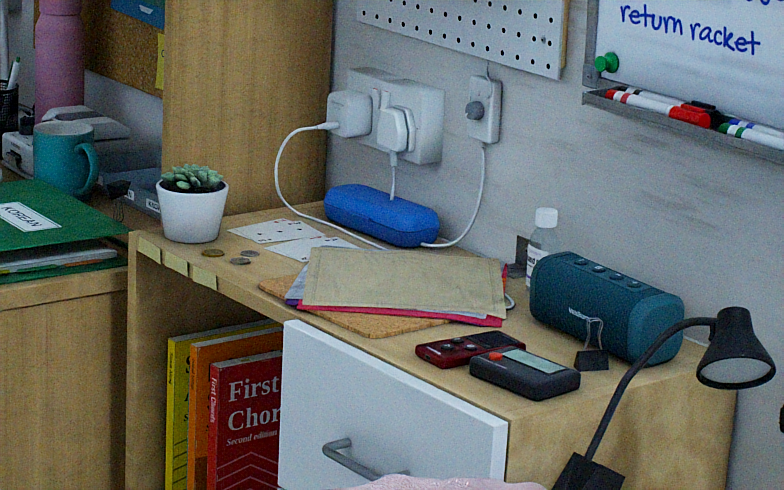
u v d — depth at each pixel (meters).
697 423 2.060
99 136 2.892
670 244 2.161
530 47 2.282
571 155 2.277
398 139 2.437
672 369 2.043
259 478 2.479
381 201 2.464
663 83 2.135
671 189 2.152
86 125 2.803
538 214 2.242
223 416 2.429
